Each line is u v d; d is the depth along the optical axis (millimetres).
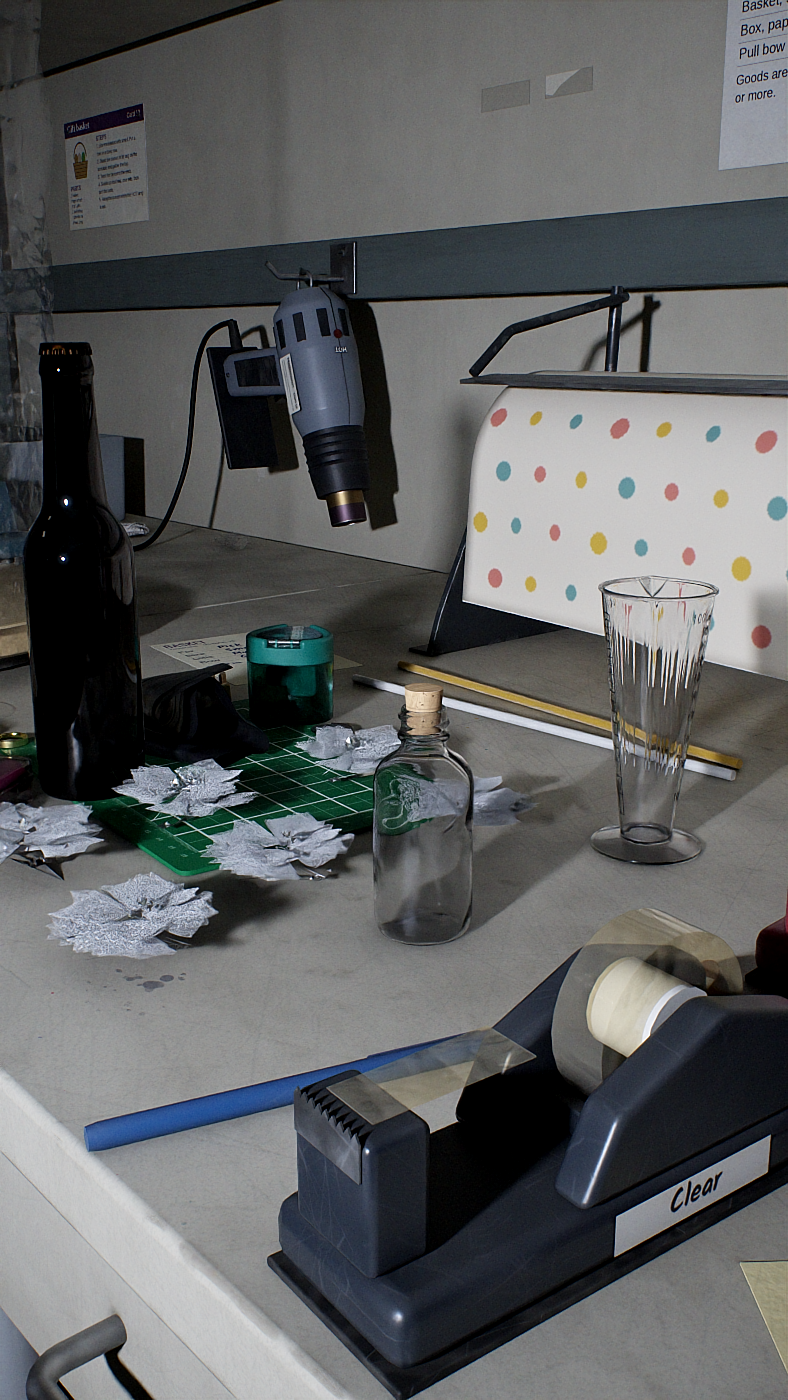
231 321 1452
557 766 742
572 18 1153
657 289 1134
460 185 1289
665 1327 322
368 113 1372
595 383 858
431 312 1351
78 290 1793
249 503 1659
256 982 495
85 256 1866
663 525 841
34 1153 418
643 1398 300
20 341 2064
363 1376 307
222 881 587
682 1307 328
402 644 1040
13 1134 430
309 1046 450
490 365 1300
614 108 1136
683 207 1039
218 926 542
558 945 524
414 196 1341
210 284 1552
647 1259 343
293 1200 335
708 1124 350
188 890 578
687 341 1119
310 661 801
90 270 1759
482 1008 475
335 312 1303
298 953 518
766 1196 370
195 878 590
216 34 1547
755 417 802
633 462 857
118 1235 378
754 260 999
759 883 582
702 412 832
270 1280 338
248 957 515
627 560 867
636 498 856
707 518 815
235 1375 336
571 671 953
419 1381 301
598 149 1156
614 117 1137
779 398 801
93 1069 436
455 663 978
